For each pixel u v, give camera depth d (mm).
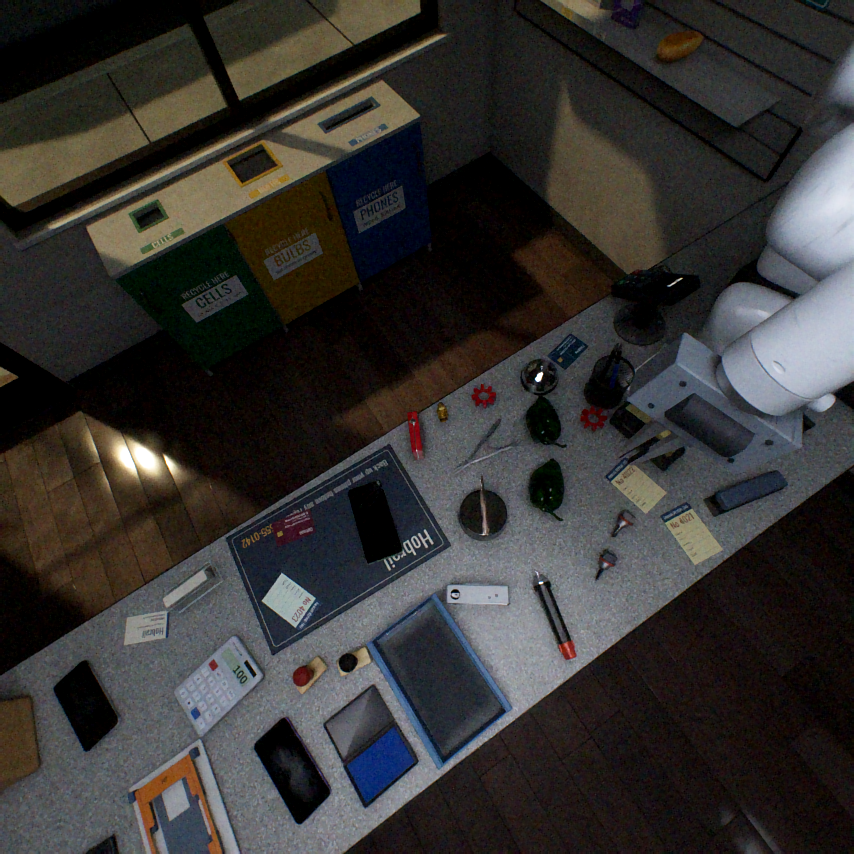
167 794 849
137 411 2272
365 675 901
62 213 1753
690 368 430
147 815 828
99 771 882
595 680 1659
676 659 1661
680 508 966
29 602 1958
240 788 850
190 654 946
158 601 992
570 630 898
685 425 451
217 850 800
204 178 1803
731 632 1678
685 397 449
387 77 1983
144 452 2181
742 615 1696
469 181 2667
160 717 907
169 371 2346
